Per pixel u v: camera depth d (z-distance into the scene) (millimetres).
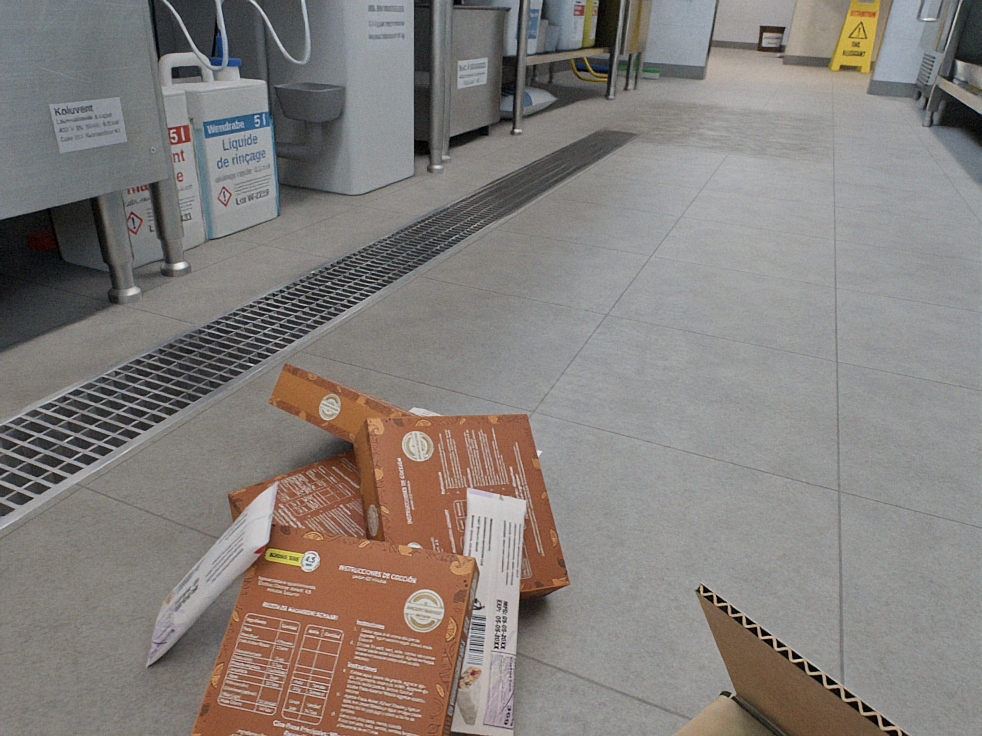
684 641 490
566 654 475
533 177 1775
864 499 644
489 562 459
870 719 233
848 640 497
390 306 990
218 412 723
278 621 397
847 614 519
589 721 431
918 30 3944
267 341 879
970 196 1808
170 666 452
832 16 6044
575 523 595
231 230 1235
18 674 441
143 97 854
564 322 970
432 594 399
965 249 1378
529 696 445
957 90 2393
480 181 1696
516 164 1892
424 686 376
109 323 898
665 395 800
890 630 507
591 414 755
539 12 2393
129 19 814
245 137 1213
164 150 975
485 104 2140
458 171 1782
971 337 991
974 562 576
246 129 1211
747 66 5841
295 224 1314
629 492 637
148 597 502
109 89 811
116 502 591
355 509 524
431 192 1578
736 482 658
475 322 955
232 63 1201
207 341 876
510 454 522
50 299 956
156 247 1094
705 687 457
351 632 392
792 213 1565
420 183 1648
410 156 1675
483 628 437
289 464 650
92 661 452
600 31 3253
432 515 474
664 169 1927
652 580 540
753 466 683
